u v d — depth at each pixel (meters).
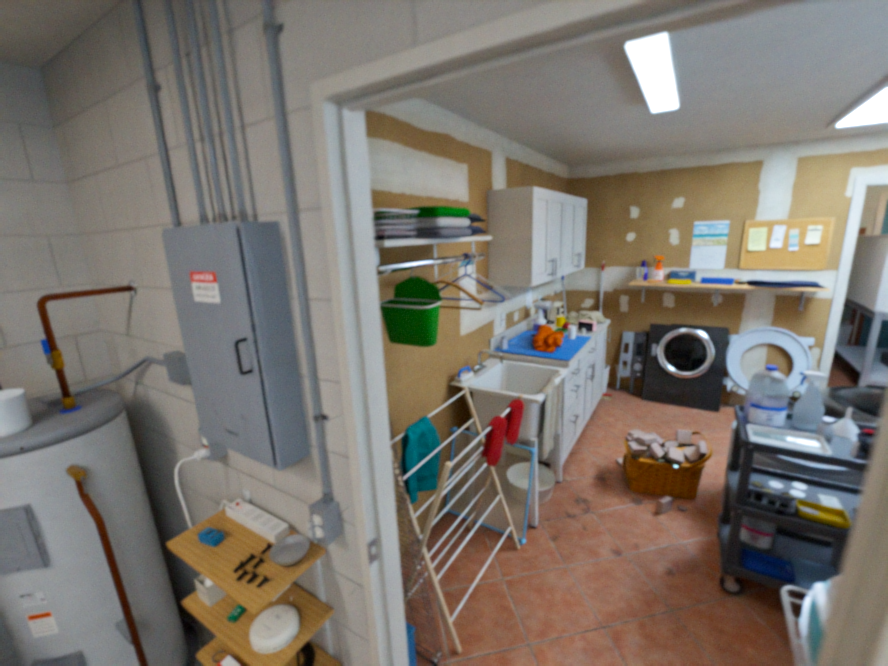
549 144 3.177
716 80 1.885
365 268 0.933
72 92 1.366
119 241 1.428
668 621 1.816
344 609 1.191
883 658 0.467
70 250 1.597
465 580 2.085
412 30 0.664
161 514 1.848
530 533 2.396
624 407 4.041
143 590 1.447
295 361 1.026
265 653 1.066
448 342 2.474
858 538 0.550
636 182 3.995
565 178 4.237
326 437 1.042
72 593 1.265
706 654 1.664
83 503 1.205
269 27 0.803
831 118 2.625
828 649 0.598
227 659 1.238
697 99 2.162
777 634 1.730
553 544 2.303
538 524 2.467
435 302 1.624
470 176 2.510
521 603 1.941
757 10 0.522
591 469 3.015
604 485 2.819
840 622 0.571
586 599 1.947
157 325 1.416
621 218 4.140
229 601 1.232
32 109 1.462
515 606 1.926
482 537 2.379
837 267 3.352
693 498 2.631
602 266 4.301
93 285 1.652
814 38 1.472
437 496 1.533
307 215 0.893
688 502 2.605
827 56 1.636
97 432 1.288
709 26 1.368
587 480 2.884
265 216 0.970
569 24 0.547
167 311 1.352
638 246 4.116
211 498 1.509
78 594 1.275
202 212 1.048
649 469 2.645
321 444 1.035
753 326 3.756
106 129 1.295
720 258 3.770
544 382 2.751
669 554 2.194
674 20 0.521
